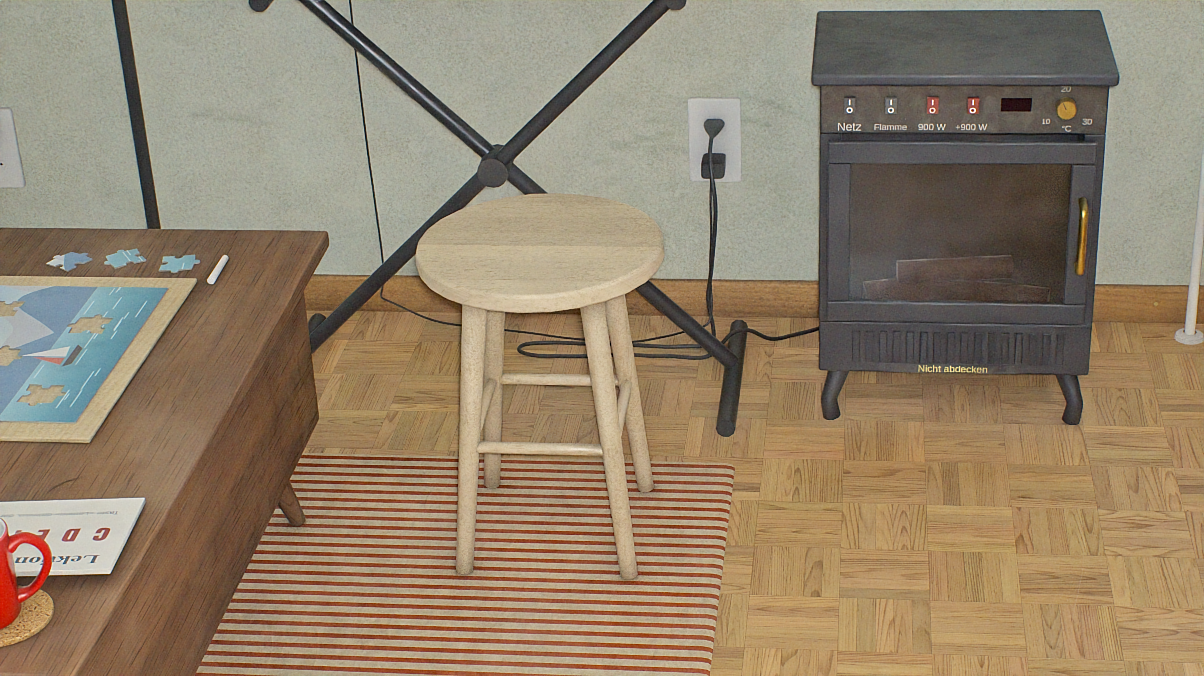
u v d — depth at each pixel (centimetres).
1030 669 261.0
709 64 333.3
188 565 238.1
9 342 256.0
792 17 328.0
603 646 268.4
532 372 337.6
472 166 346.6
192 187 354.7
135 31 342.7
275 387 272.2
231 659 269.4
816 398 325.7
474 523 282.0
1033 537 287.8
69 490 225.1
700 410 323.9
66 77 348.0
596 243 272.0
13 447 234.1
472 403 274.1
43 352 253.1
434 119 343.5
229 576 253.7
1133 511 292.6
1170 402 319.6
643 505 298.6
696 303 352.0
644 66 334.8
